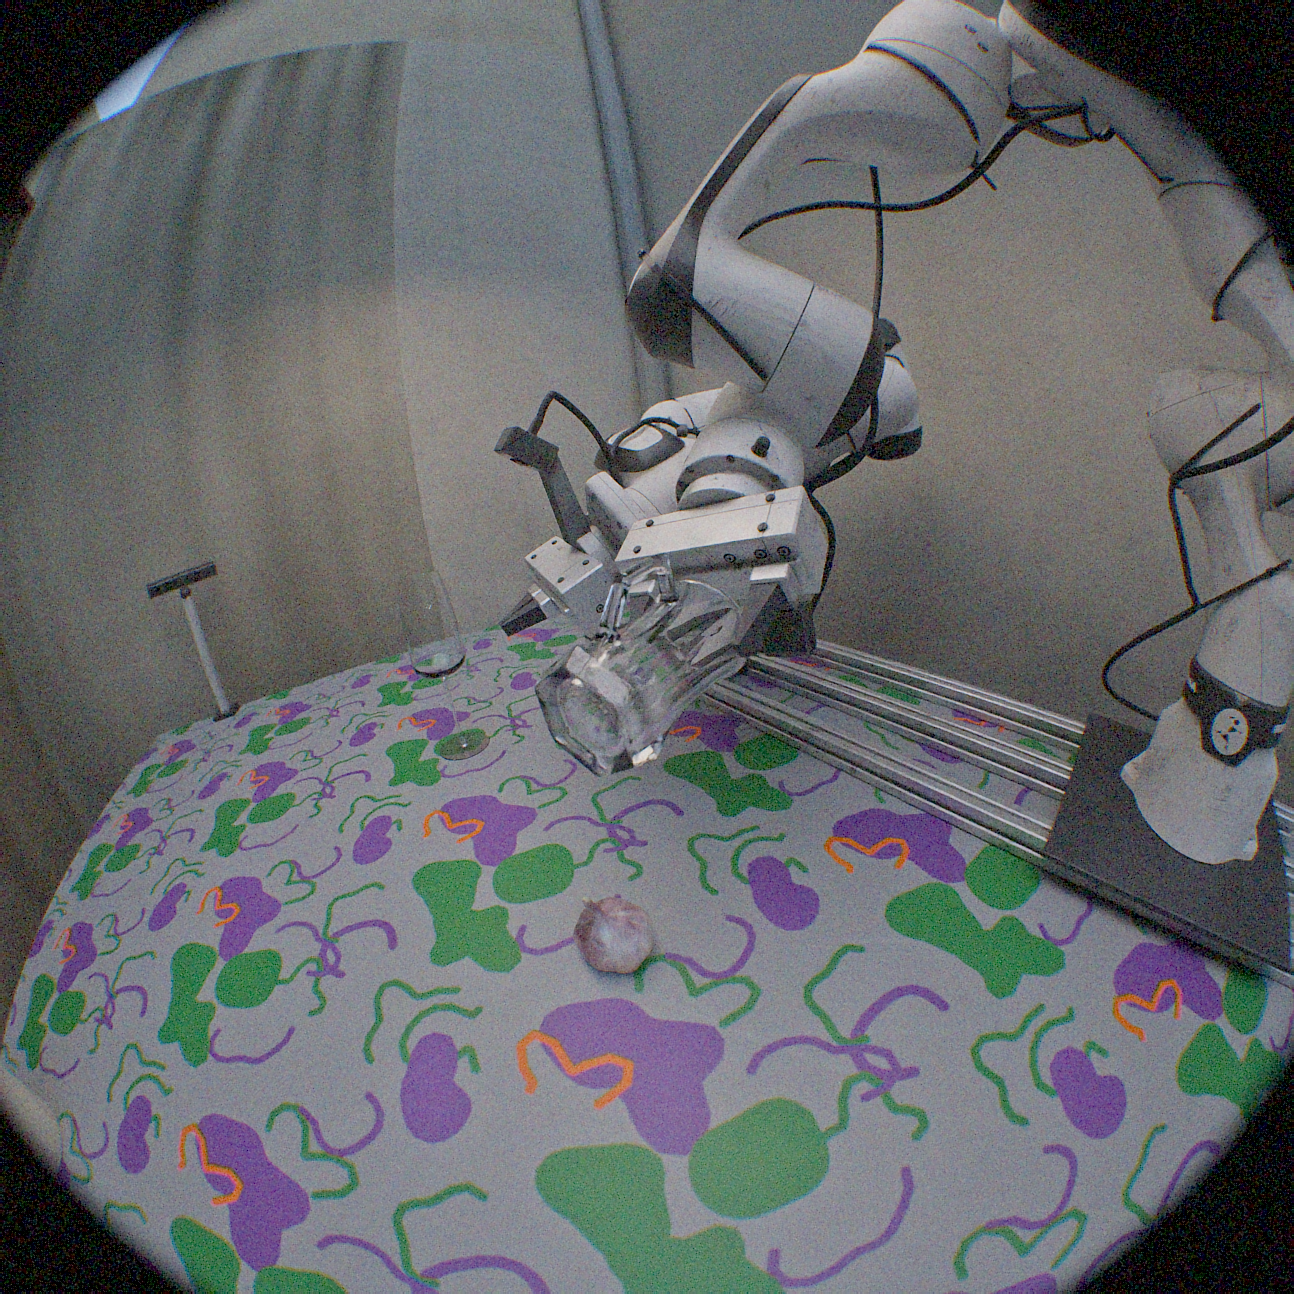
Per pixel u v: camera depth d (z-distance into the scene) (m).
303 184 0.550
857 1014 0.207
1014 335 0.458
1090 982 0.151
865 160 0.157
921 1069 0.158
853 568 0.936
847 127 0.126
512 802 0.464
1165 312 0.202
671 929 0.299
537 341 1.061
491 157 0.768
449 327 0.930
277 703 0.812
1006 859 0.280
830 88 0.106
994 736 0.392
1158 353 0.251
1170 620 0.202
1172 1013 0.085
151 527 0.671
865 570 0.910
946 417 0.636
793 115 0.130
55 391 0.361
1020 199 0.297
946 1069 0.151
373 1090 0.174
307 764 0.566
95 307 0.345
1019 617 0.635
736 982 0.249
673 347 0.257
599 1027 0.229
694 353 0.258
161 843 0.376
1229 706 0.134
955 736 0.415
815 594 0.397
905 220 0.495
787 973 0.248
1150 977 0.121
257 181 0.466
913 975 0.220
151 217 0.320
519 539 1.207
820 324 0.215
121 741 0.706
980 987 0.192
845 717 0.538
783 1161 0.131
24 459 0.353
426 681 0.829
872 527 0.861
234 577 0.831
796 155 0.161
